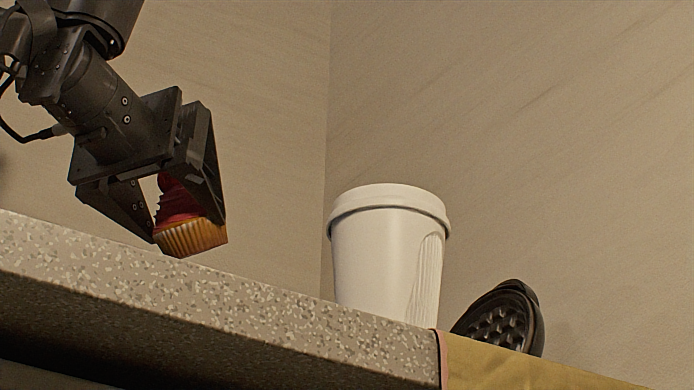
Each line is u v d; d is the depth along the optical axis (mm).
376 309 1125
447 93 1679
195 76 1824
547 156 1490
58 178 1676
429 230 1161
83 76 1286
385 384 1024
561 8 1538
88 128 1316
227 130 1819
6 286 912
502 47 1611
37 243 915
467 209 1583
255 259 1769
